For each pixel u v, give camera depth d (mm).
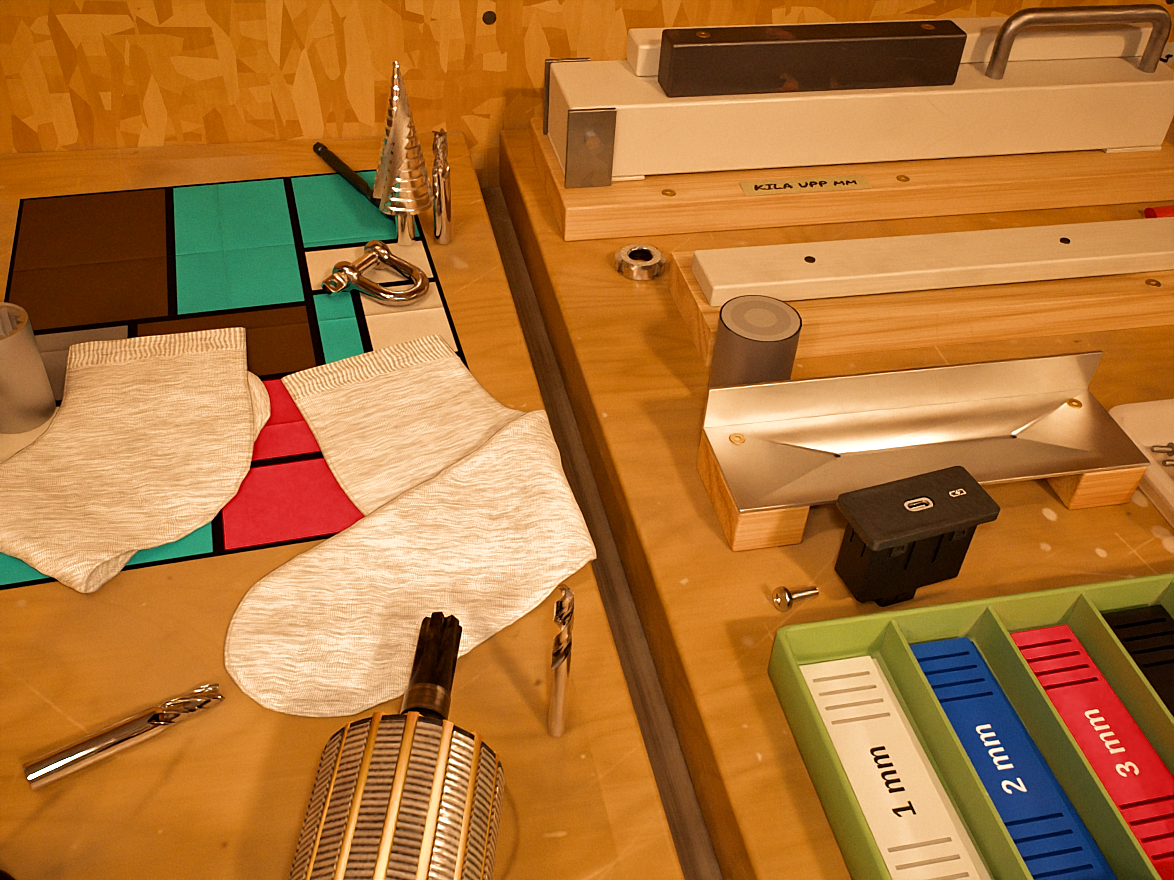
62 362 531
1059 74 678
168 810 365
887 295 572
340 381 528
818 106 640
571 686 410
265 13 657
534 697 405
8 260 592
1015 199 680
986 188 670
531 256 660
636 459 502
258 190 658
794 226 660
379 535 455
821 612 442
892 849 362
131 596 430
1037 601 424
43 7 630
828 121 648
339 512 468
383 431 503
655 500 484
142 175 665
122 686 400
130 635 416
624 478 493
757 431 484
